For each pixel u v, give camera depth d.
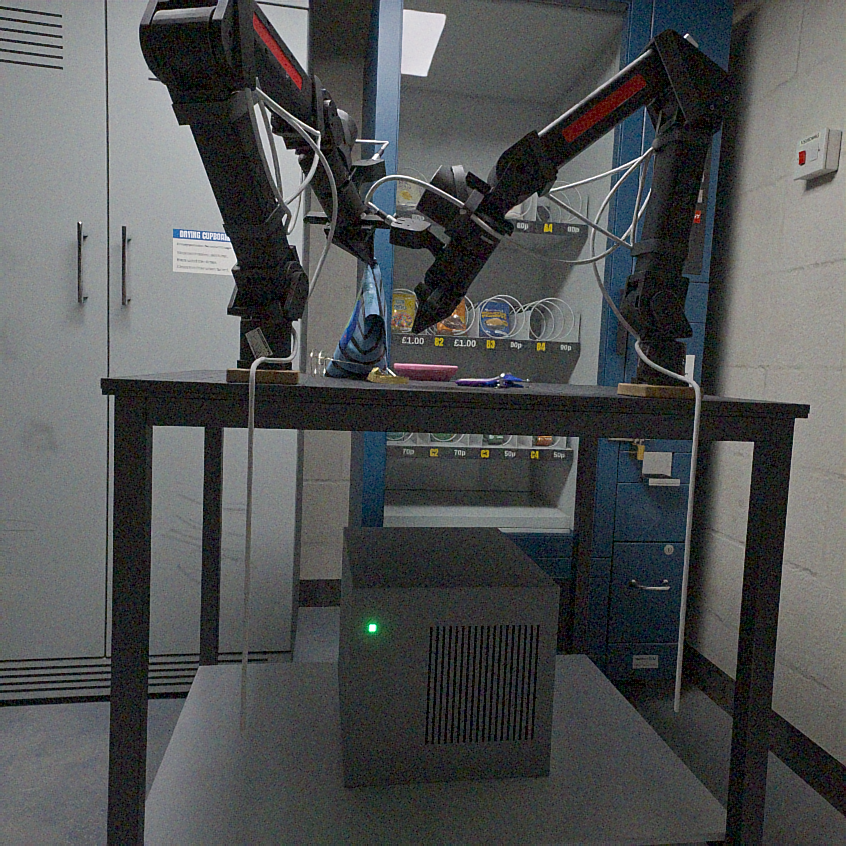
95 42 1.522
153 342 1.594
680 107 0.831
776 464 0.879
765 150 1.659
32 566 1.598
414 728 1.016
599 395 0.868
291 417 0.774
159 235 1.576
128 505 0.753
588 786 1.039
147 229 1.571
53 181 1.533
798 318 1.521
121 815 0.783
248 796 0.981
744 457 1.694
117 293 1.573
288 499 1.675
